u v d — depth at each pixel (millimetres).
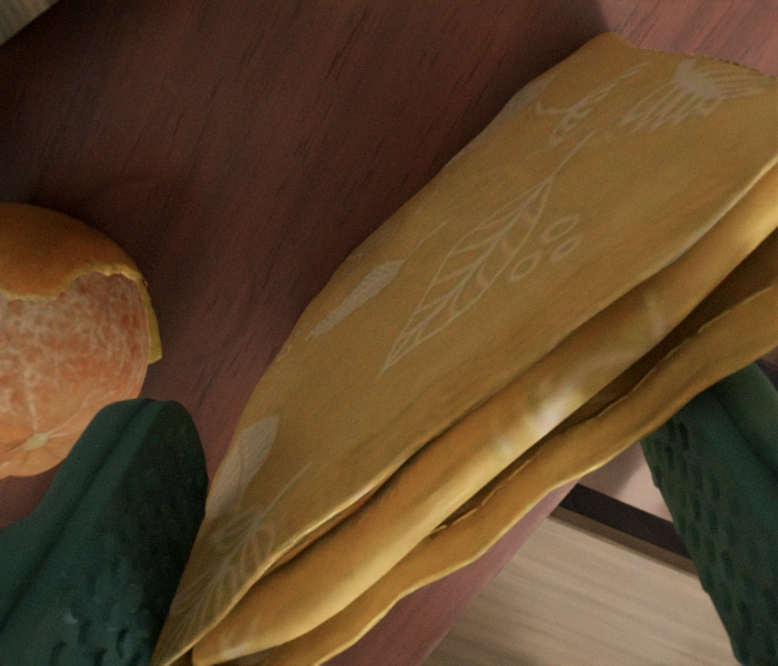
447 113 185
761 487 61
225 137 191
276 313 211
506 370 62
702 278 70
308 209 198
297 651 97
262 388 145
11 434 157
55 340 155
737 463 65
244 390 222
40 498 244
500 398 81
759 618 62
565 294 64
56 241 162
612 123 93
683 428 75
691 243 56
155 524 87
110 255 174
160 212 200
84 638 68
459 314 83
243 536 85
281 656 99
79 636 68
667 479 84
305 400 110
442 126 187
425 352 82
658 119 84
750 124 66
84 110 190
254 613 92
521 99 165
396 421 73
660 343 83
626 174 76
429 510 79
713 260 70
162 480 90
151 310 198
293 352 145
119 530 78
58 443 174
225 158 193
